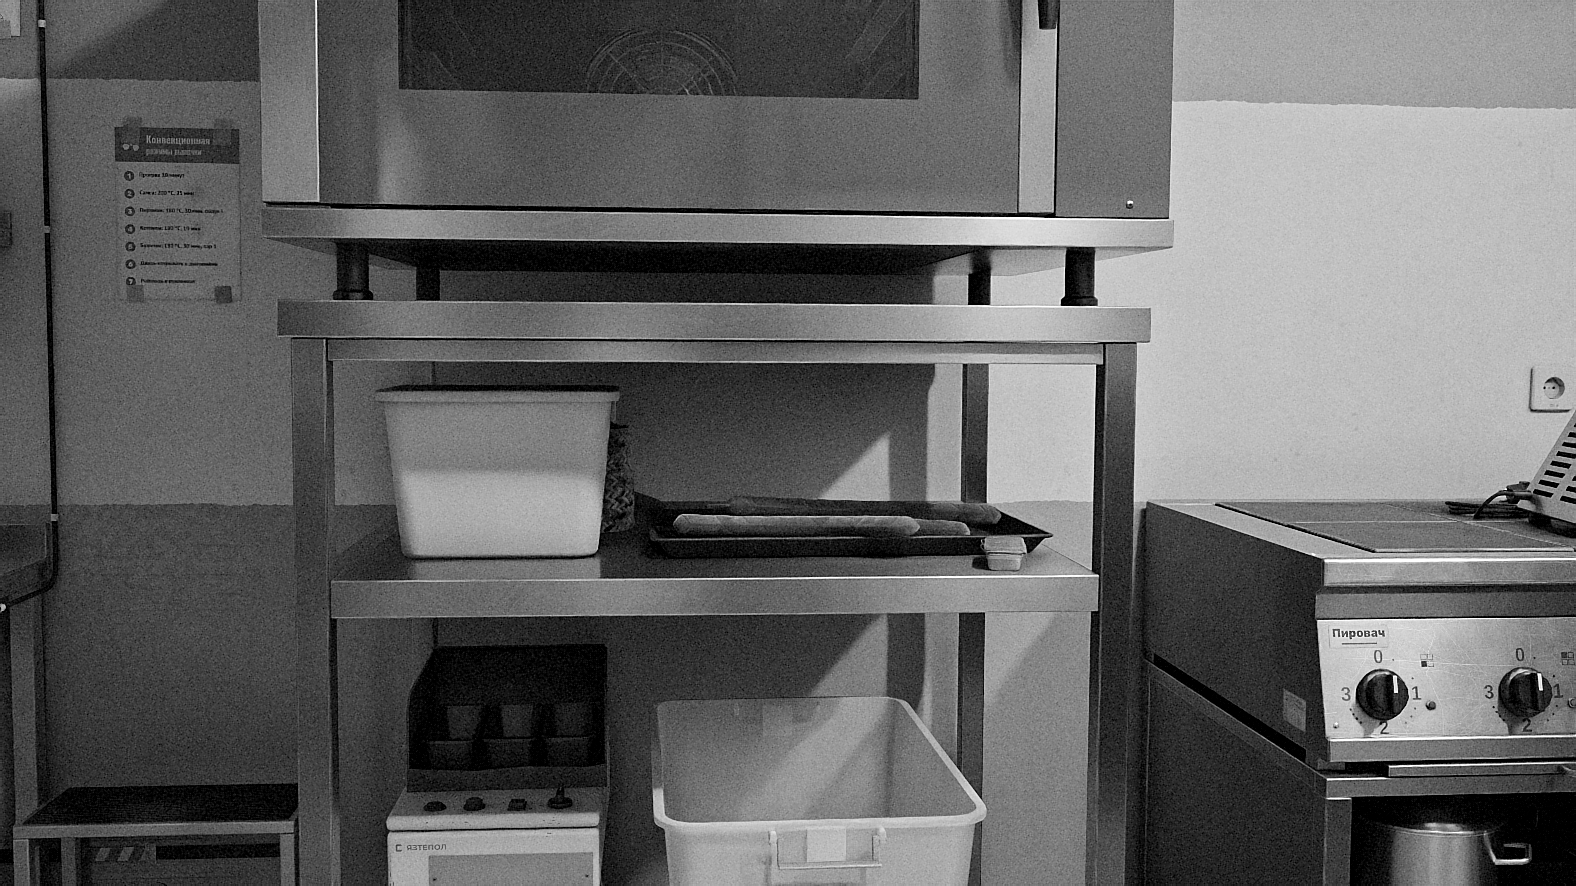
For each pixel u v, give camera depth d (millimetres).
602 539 2058
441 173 1675
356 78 1660
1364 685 1983
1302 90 2699
